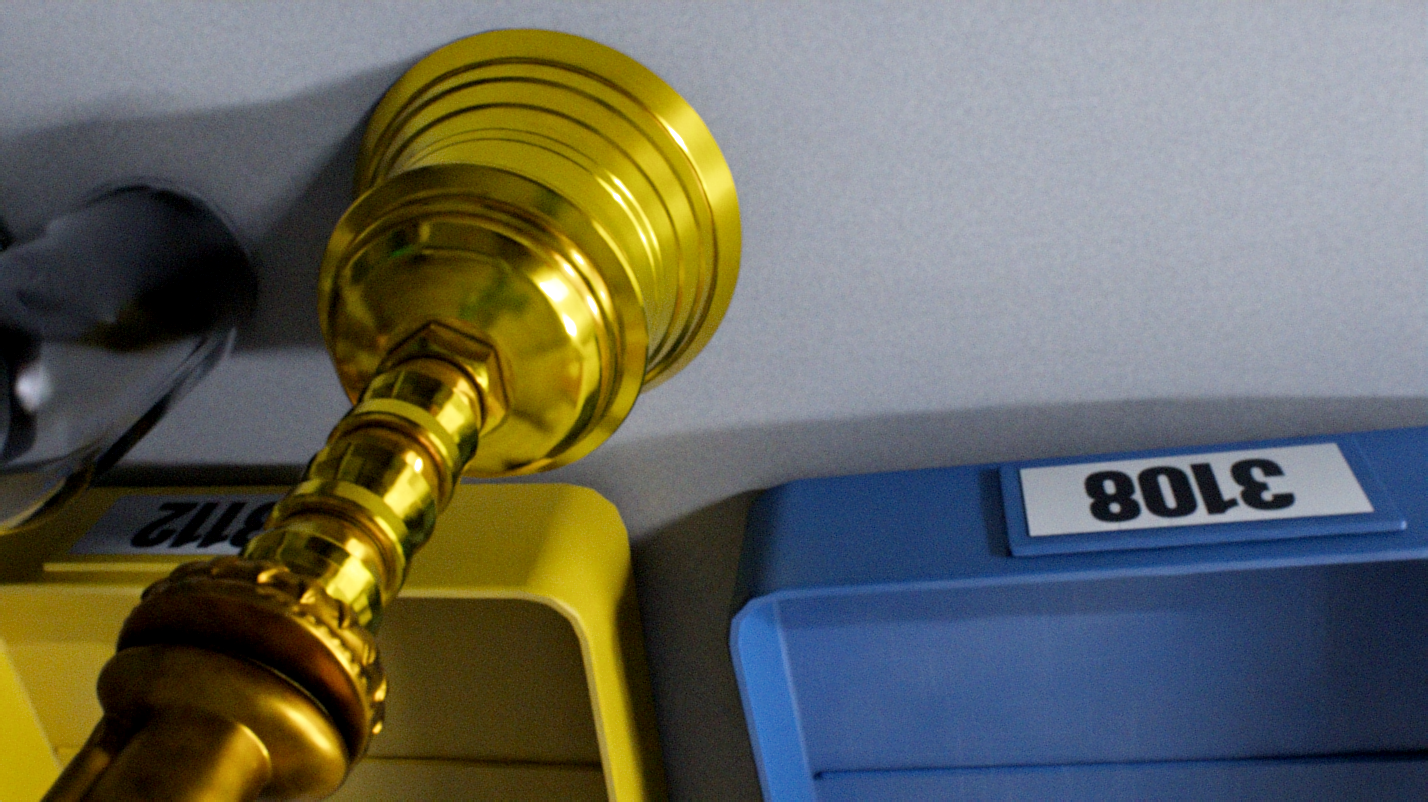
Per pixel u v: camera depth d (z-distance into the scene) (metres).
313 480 0.148
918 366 0.240
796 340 0.241
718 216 0.226
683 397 0.251
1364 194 0.212
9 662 0.308
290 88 0.233
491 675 0.287
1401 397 0.228
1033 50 0.209
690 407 0.252
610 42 0.219
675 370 0.245
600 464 0.262
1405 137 0.206
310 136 0.237
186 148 0.242
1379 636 0.245
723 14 0.214
